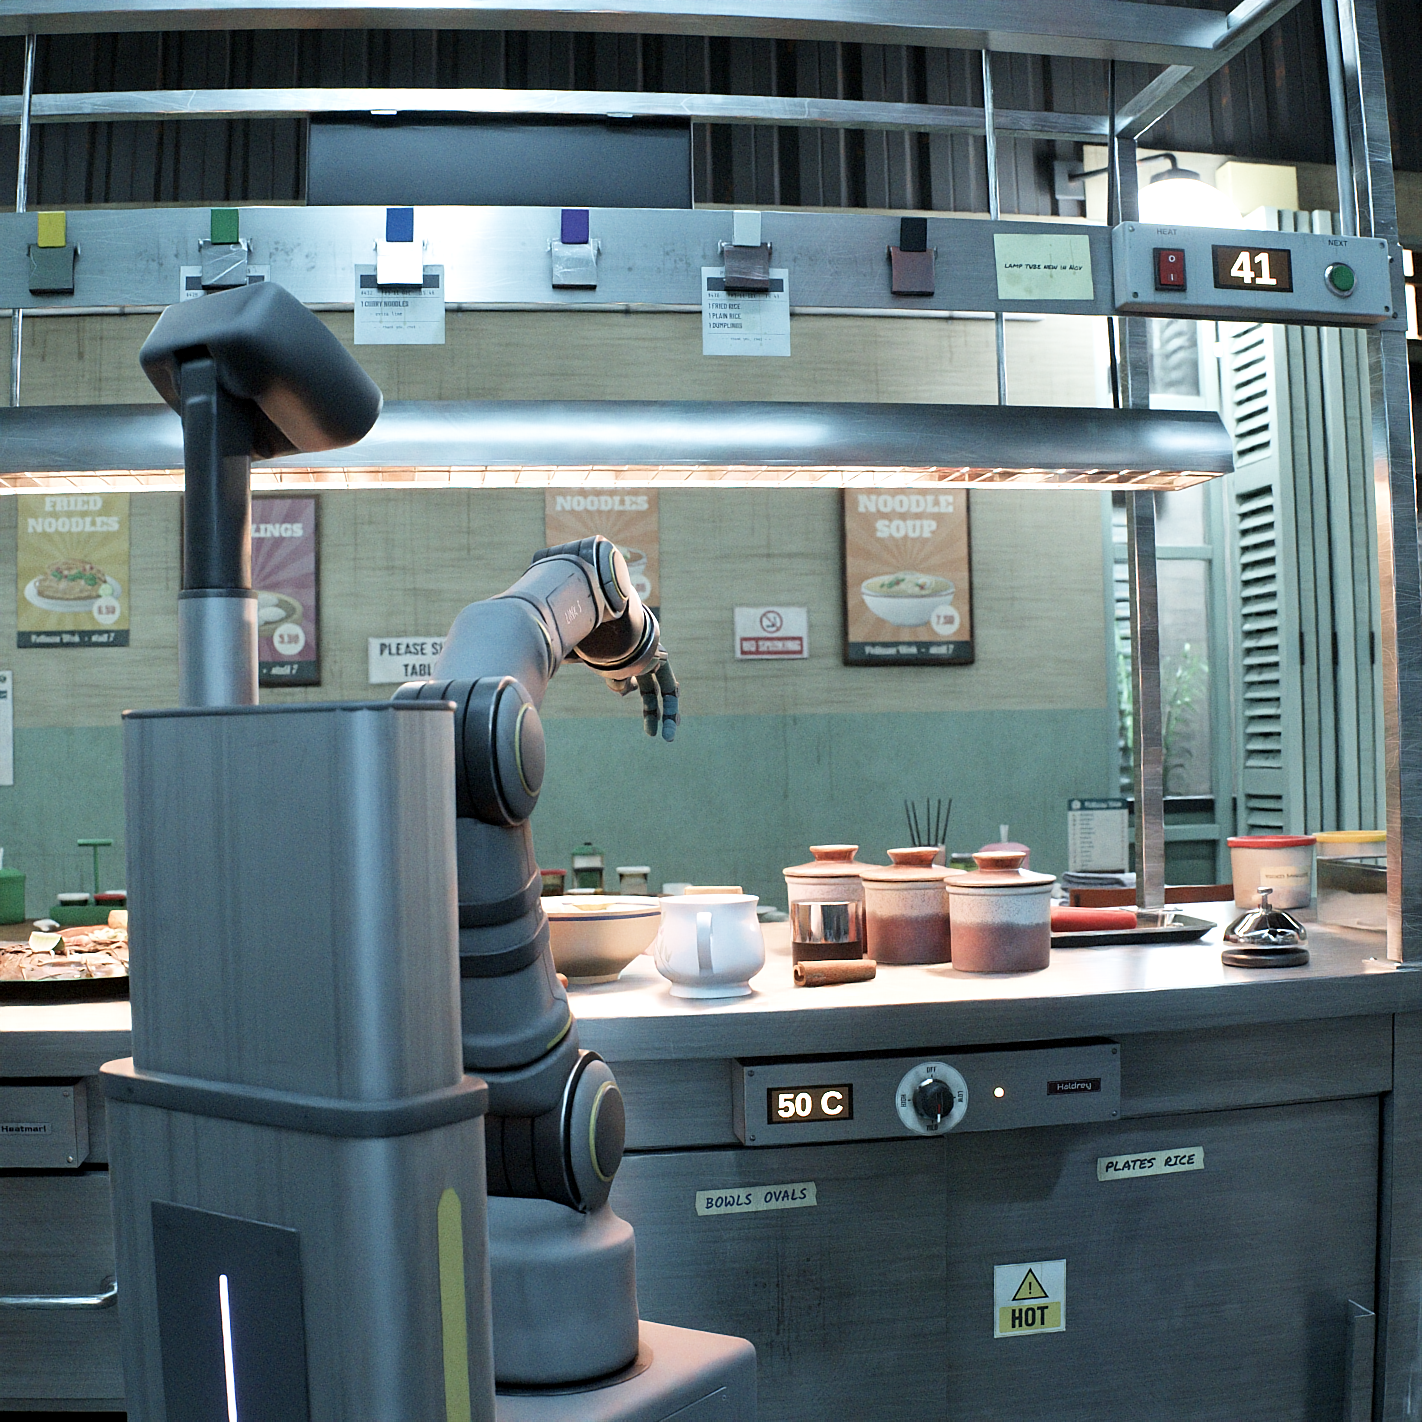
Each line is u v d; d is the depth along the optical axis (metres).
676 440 1.833
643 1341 1.235
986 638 5.136
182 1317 0.991
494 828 1.101
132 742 1.036
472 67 4.989
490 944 1.117
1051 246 1.646
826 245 1.613
